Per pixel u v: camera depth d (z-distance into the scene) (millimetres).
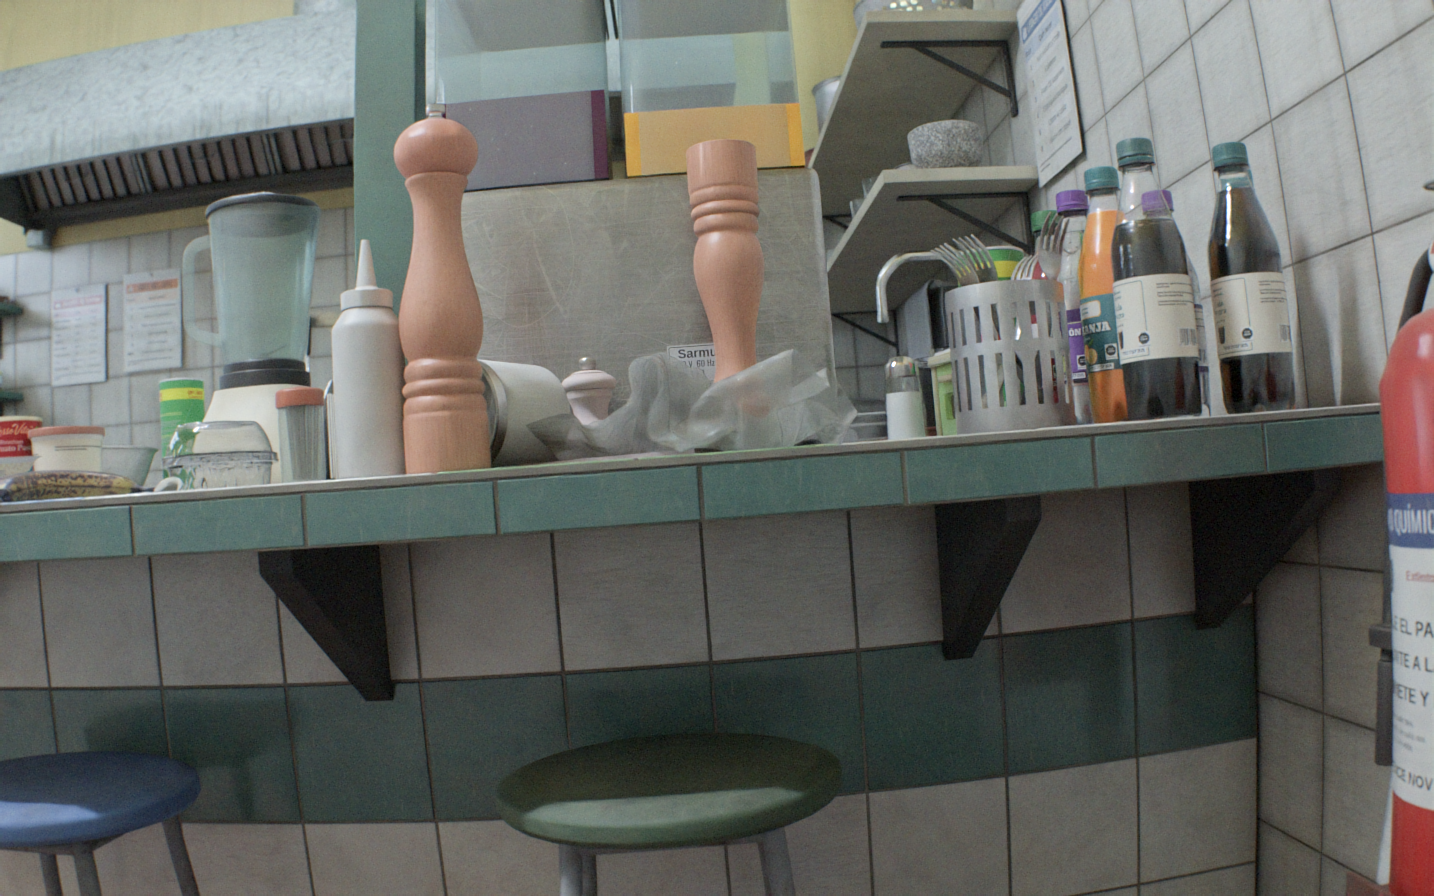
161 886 1102
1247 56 1089
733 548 1153
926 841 1150
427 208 870
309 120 2679
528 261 1152
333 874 1115
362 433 862
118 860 1100
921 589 1161
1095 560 1172
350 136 3185
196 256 3258
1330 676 1022
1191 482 1171
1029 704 1161
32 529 804
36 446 1137
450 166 871
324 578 944
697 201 1072
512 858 1127
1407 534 639
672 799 848
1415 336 636
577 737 1136
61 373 3207
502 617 1137
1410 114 820
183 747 1112
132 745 1108
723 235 1061
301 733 1120
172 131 2658
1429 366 615
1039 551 1169
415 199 875
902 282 2756
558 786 905
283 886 1111
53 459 1134
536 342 1149
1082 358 1049
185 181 3221
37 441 1136
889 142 2520
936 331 2522
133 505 811
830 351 1167
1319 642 1044
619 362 1153
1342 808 992
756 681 1148
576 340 1151
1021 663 1163
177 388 1468
